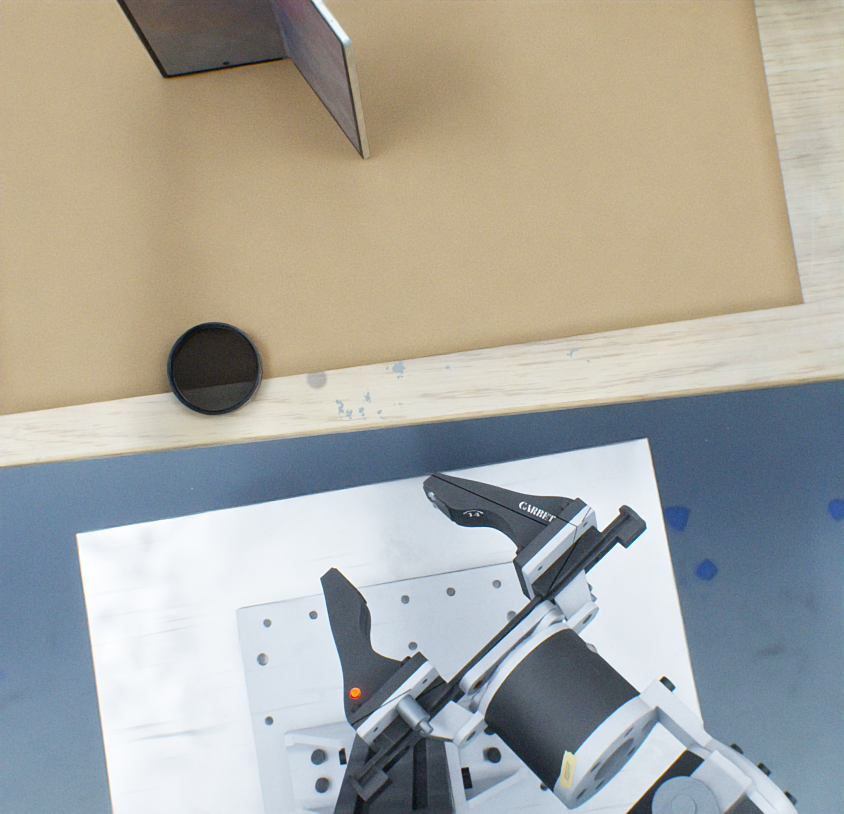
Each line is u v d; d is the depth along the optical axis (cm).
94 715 134.6
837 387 137.9
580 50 65.1
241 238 64.2
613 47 65.2
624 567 89.2
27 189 64.4
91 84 65.0
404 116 64.7
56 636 135.4
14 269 64.1
